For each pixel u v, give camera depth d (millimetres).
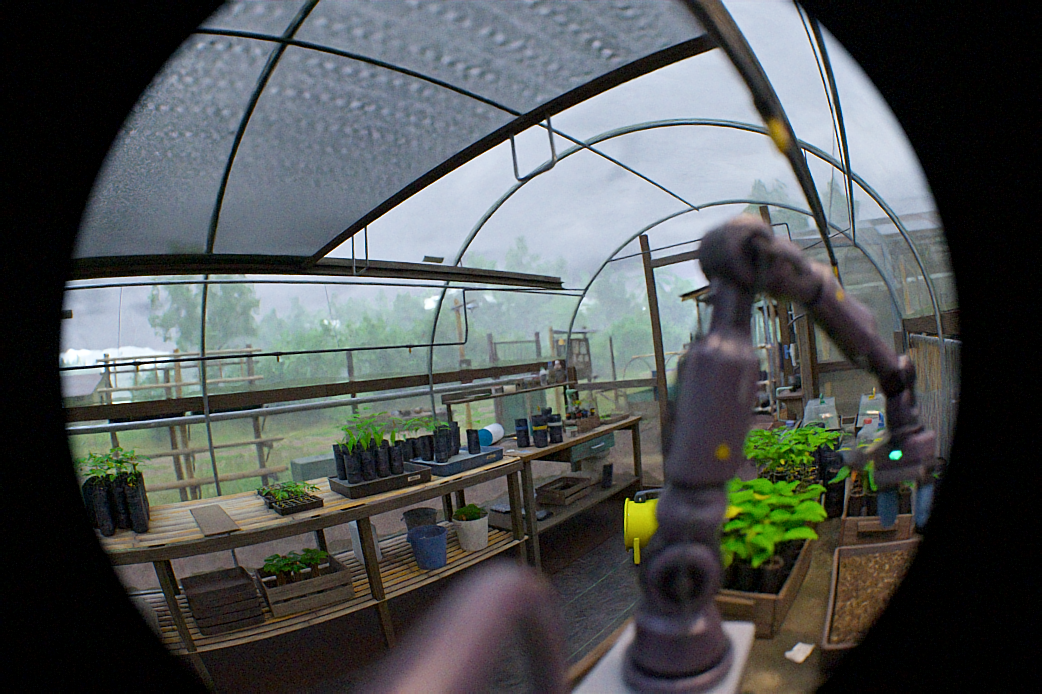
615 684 383
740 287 363
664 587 360
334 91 765
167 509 1631
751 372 359
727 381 358
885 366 390
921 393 5395
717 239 363
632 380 3849
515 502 2564
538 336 9129
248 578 1625
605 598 2218
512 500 2576
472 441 2524
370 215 1517
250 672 1453
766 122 277
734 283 364
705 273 398
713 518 356
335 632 1974
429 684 98
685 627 336
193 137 800
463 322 19399
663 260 3570
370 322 17565
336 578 1821
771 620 581
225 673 1382
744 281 356
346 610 1739
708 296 386
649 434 7069
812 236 7608
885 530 678
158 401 1871
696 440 363
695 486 366
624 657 403
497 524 2885
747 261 348
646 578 372
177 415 3925
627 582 2365
